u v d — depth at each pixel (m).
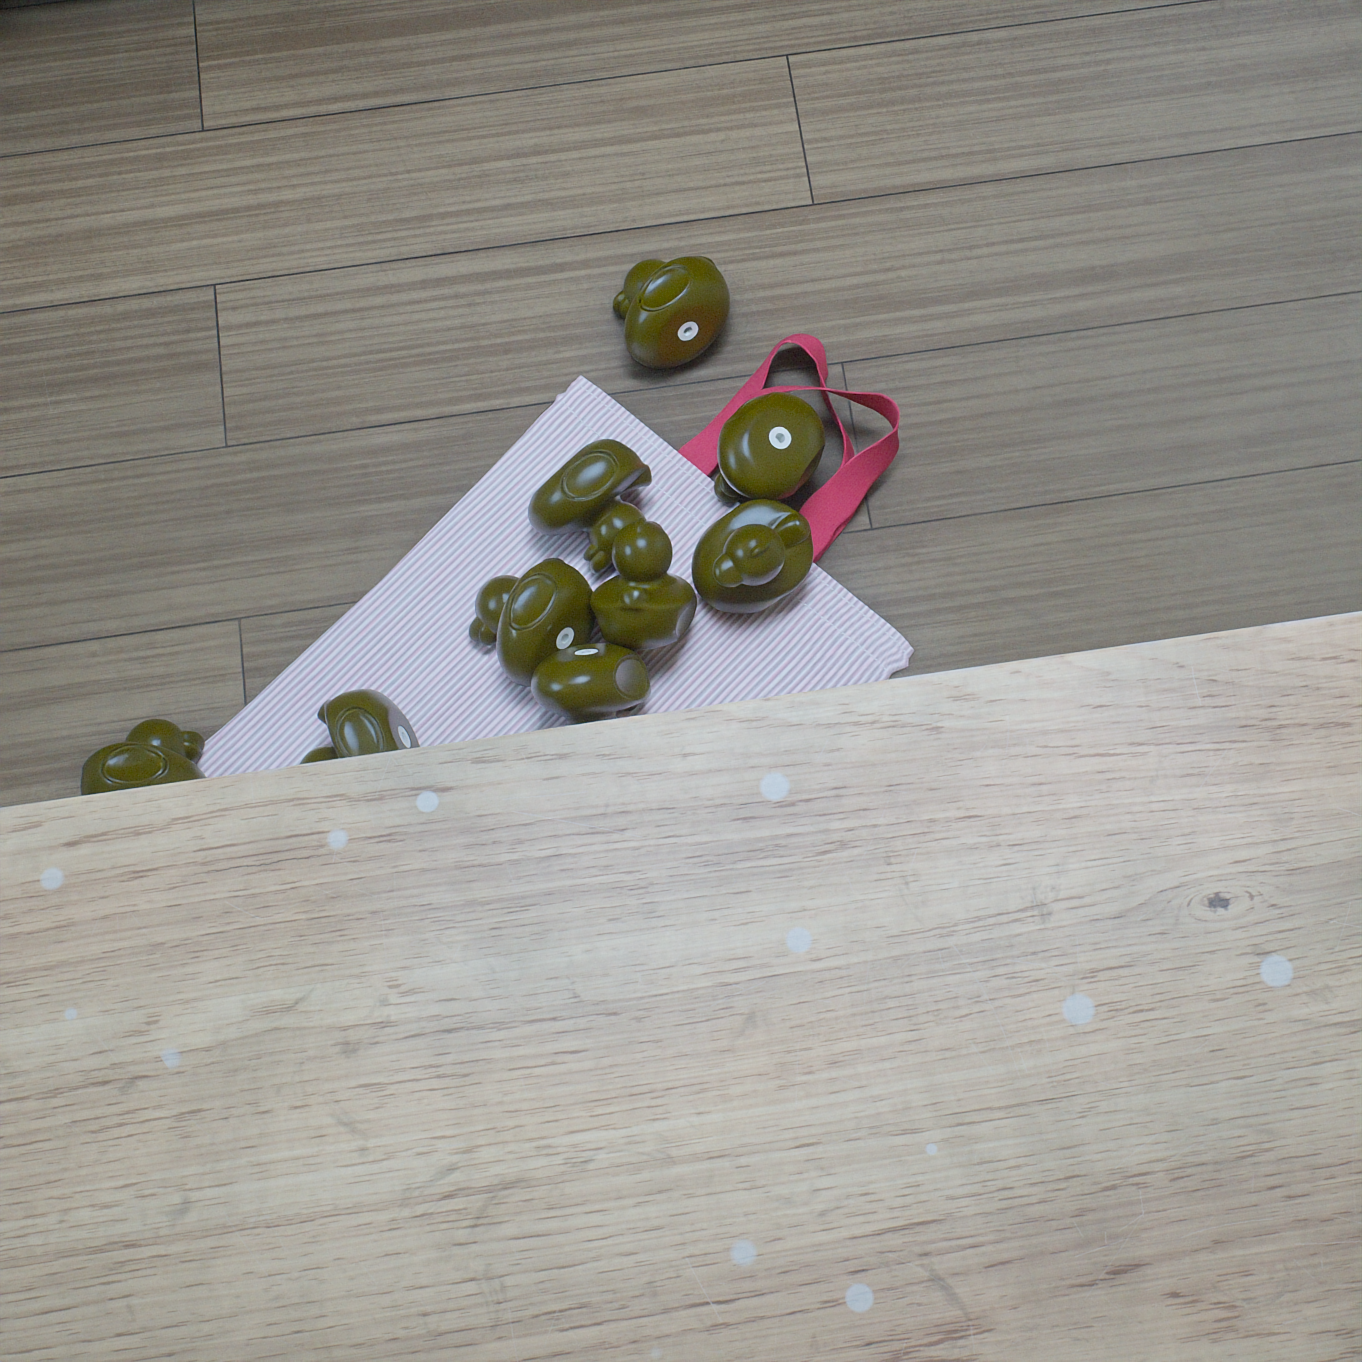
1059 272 2.414
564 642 2.214
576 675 2.156
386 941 1.337
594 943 1.337
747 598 2.239
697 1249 1.277
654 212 2.440
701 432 2.342
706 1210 1.284
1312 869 1.352
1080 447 2.344
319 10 2.528
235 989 1.327
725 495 2.296
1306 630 1.404
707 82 2.496
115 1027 1.320
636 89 2.493
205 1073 1.311
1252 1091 1.307
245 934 1.339
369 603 2.273
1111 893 1.347
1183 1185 1.289
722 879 1.350
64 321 2.395
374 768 1.374
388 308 2.400
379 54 2.508
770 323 2.394
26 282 2.411
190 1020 1.321
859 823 1.362
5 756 2.231
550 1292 1.269
